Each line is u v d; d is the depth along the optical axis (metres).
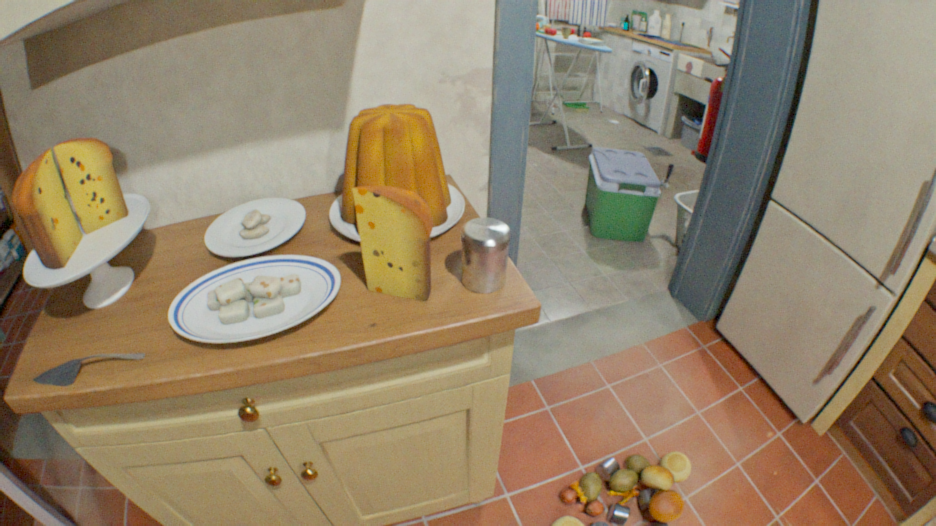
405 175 0.662
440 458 0.839
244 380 0.491
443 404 0.724
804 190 1.149
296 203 0.783
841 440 1.135
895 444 0.856
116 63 0.544
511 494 1.154
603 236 2.283
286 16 0.639
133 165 0.662
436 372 0.675
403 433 0.744
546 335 1.705
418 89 0.808
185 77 0.623
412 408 0.702
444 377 0.681
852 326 1.016
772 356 1.373
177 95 0.634
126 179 0.669
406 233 0.537
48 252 0.418
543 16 3.500
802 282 1.212
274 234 0.716
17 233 1.806
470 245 0.571
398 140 0.636
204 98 0.660
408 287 0.589
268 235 0.713
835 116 0.965
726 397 1.417
